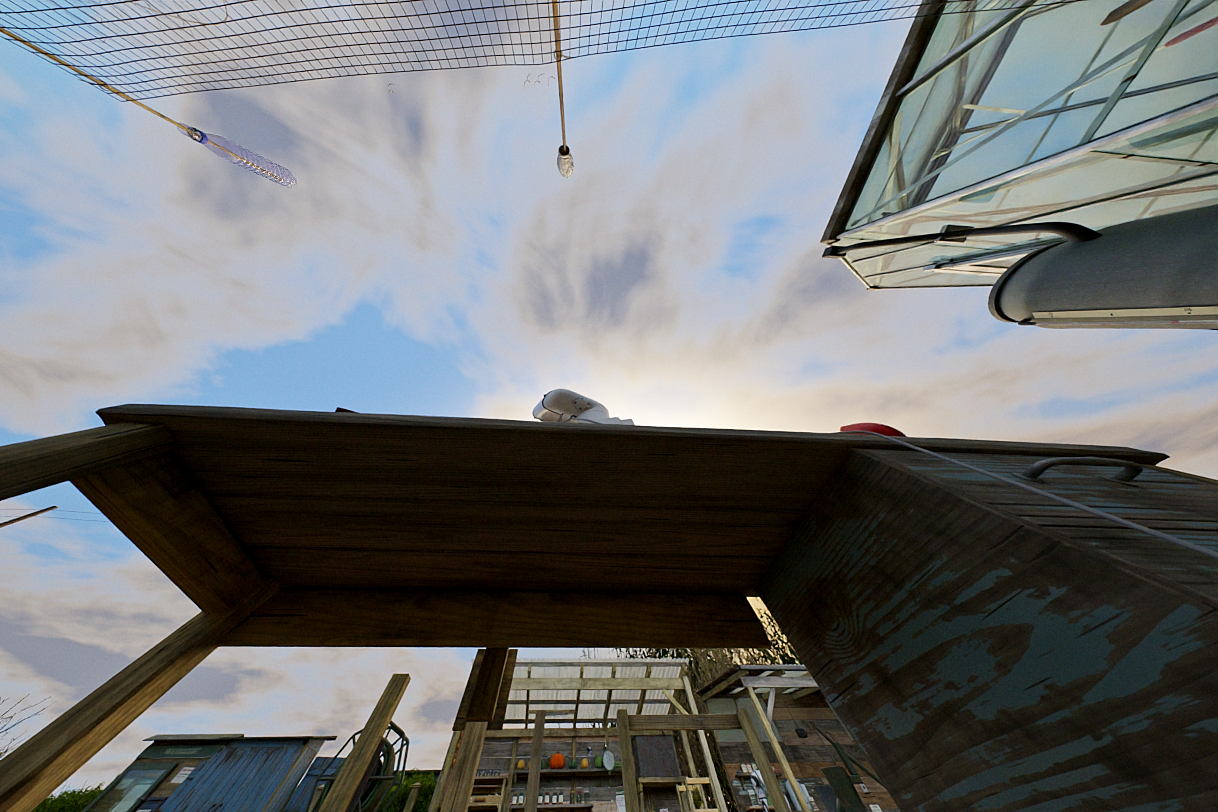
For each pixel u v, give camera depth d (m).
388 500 0.390
